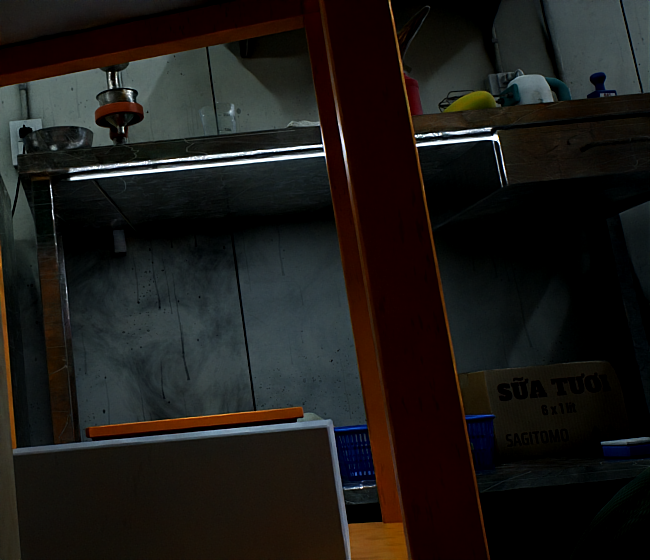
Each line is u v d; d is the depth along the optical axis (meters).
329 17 0.540
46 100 2.446
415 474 0.484
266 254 2.344
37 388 2.291
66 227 2.233
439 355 0.491
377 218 0.512
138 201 2.043
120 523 0.602
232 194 2.062
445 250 2.333
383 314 0.503
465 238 2.338
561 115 1.735
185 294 2.329
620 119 1.738
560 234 2.333
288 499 0.576
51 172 1.753
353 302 0.910
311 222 2.358
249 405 2.268
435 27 2.457
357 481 1.758
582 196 1.939
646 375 2.167
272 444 0.585
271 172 1.906
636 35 2.437
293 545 0.571
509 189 1.805
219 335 2.305
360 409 2.258
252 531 0.579
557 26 2.448
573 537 2.049
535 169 1.723
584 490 2.205
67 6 0.984
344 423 2.253
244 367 2.287
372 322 0.513
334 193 0.934
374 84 0.526
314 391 2.270
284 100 2.427
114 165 1.747
